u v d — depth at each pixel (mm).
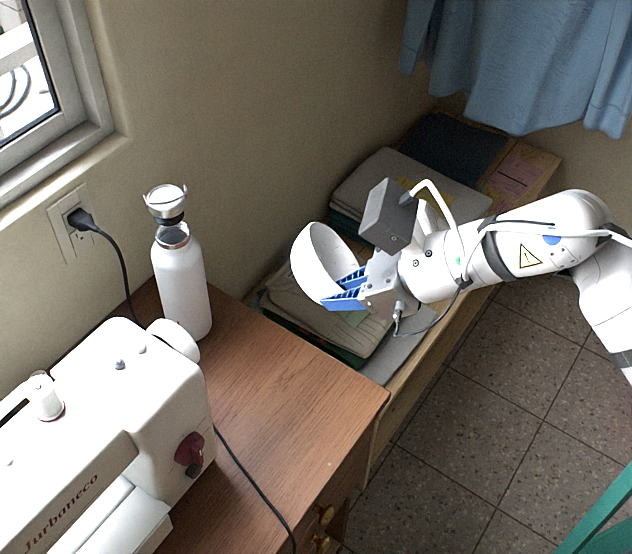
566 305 2190
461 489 1784
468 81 1520
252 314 1181
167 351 809
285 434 1040
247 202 1406
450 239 728
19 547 673
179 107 1083
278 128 1374
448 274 727
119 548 847
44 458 711
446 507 1751
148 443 776
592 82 1389
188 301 1050
